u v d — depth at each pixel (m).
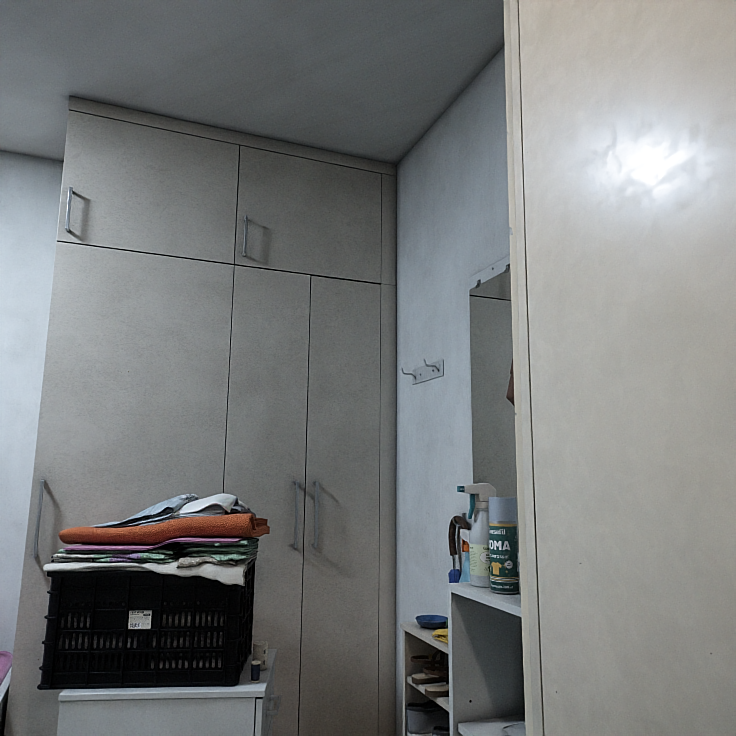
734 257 0.573
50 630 1.766
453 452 2.194
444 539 2.210
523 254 0.934
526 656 0.931
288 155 2.675
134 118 2.458
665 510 0.623
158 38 2.066
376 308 2.716
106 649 1.768
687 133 0.632
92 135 2.389
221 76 2.254
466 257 2.209
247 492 2.392
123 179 2.405
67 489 2.171
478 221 2.149
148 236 2.406
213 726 1.717
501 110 2.065
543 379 0.817
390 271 2.769
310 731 2.342
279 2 1.902
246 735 1.718
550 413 0.799
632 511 0.662
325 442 2.536
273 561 2.388
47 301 2.767
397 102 2.395
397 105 2.415
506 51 1.106
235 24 1.996
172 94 2.364
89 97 2.393
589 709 0.701
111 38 2.070
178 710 1.718
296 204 2.653
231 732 1.717
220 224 2.518
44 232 2.808
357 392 2.622
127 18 1.979
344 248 2.704
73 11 1.955
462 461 2.132
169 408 2.335
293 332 2.560
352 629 2.458
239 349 2.467
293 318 2.569
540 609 0.791
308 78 2.258
